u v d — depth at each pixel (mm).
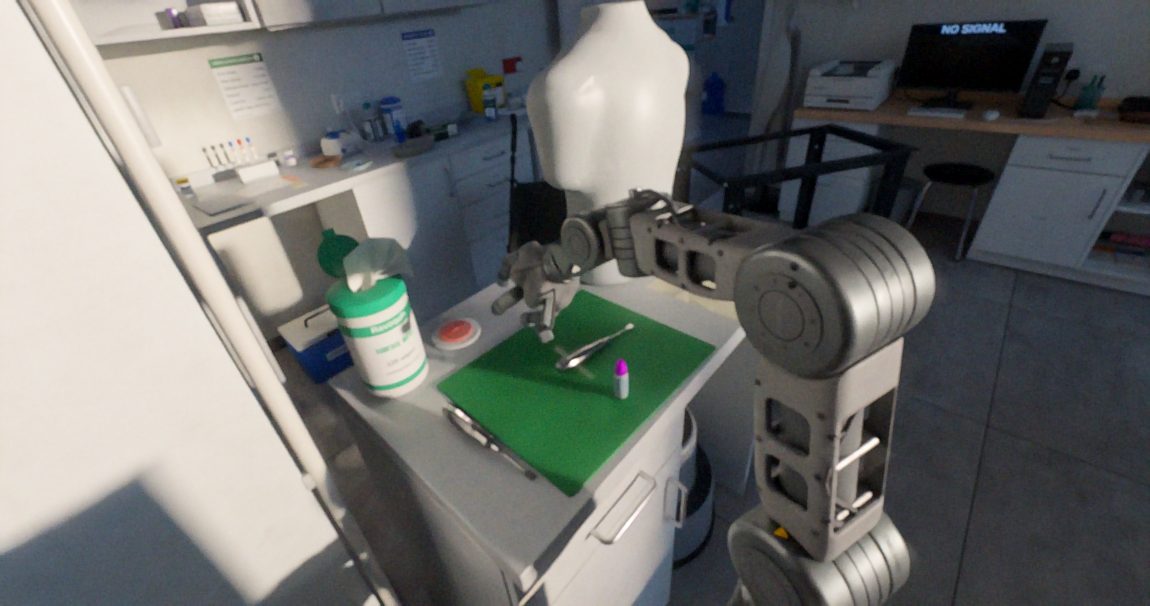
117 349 415
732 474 1509
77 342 394
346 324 699
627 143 837
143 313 421
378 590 752
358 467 1776
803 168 1810
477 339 894
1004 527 1374
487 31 2824
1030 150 2184
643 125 835
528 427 694
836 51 2909
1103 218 2120
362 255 699
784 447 363
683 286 420
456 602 939
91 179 371
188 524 506
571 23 3063
